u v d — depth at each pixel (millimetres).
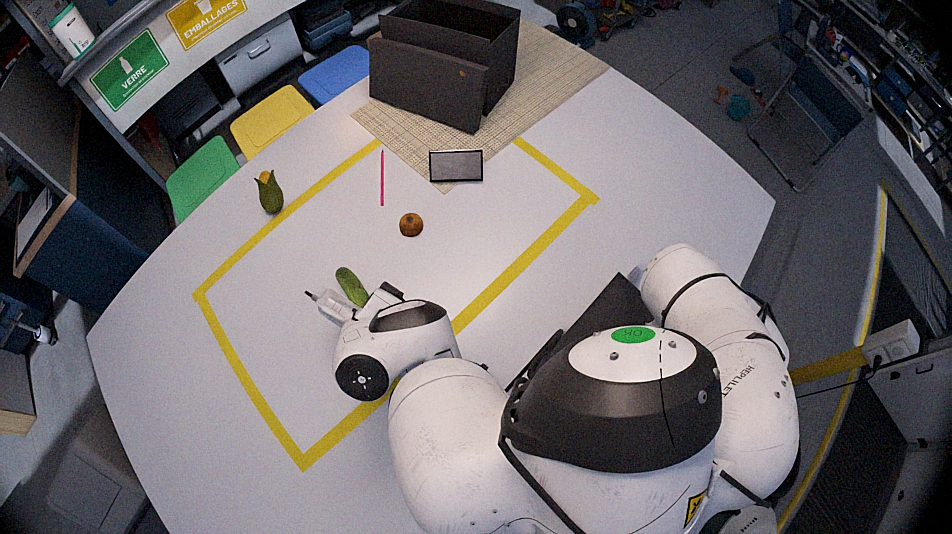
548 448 165
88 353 1476
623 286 786
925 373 801
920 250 1552
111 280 1195
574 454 153
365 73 1325
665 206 892
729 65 2250
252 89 2184
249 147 1212
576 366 176
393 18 832
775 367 203
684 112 1993
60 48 624
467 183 928
